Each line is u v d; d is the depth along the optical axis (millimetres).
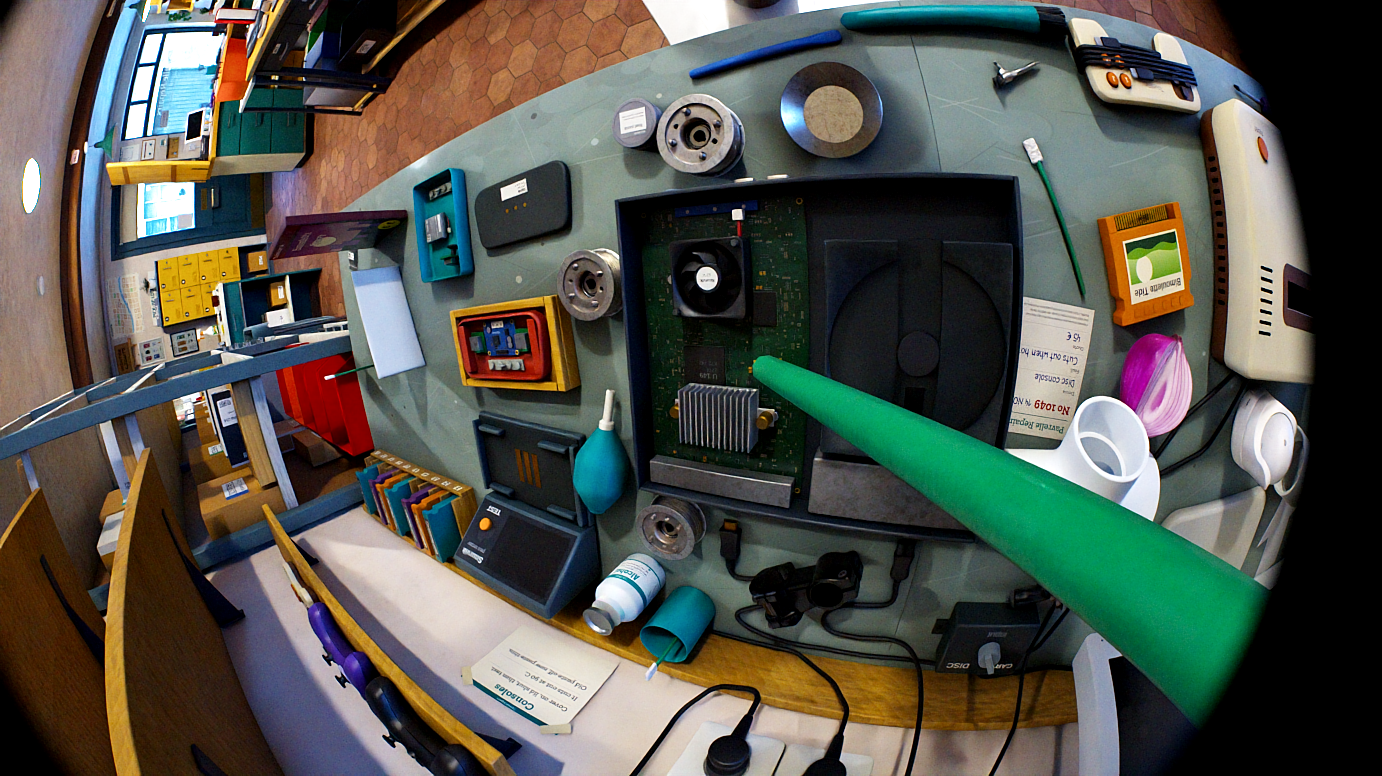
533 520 502
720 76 304
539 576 449
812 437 322
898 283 239
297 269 3462
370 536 731
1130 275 144
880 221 260
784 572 355
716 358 351
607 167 383
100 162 1940
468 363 509
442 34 1722
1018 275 190
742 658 382
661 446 402
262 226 4107
